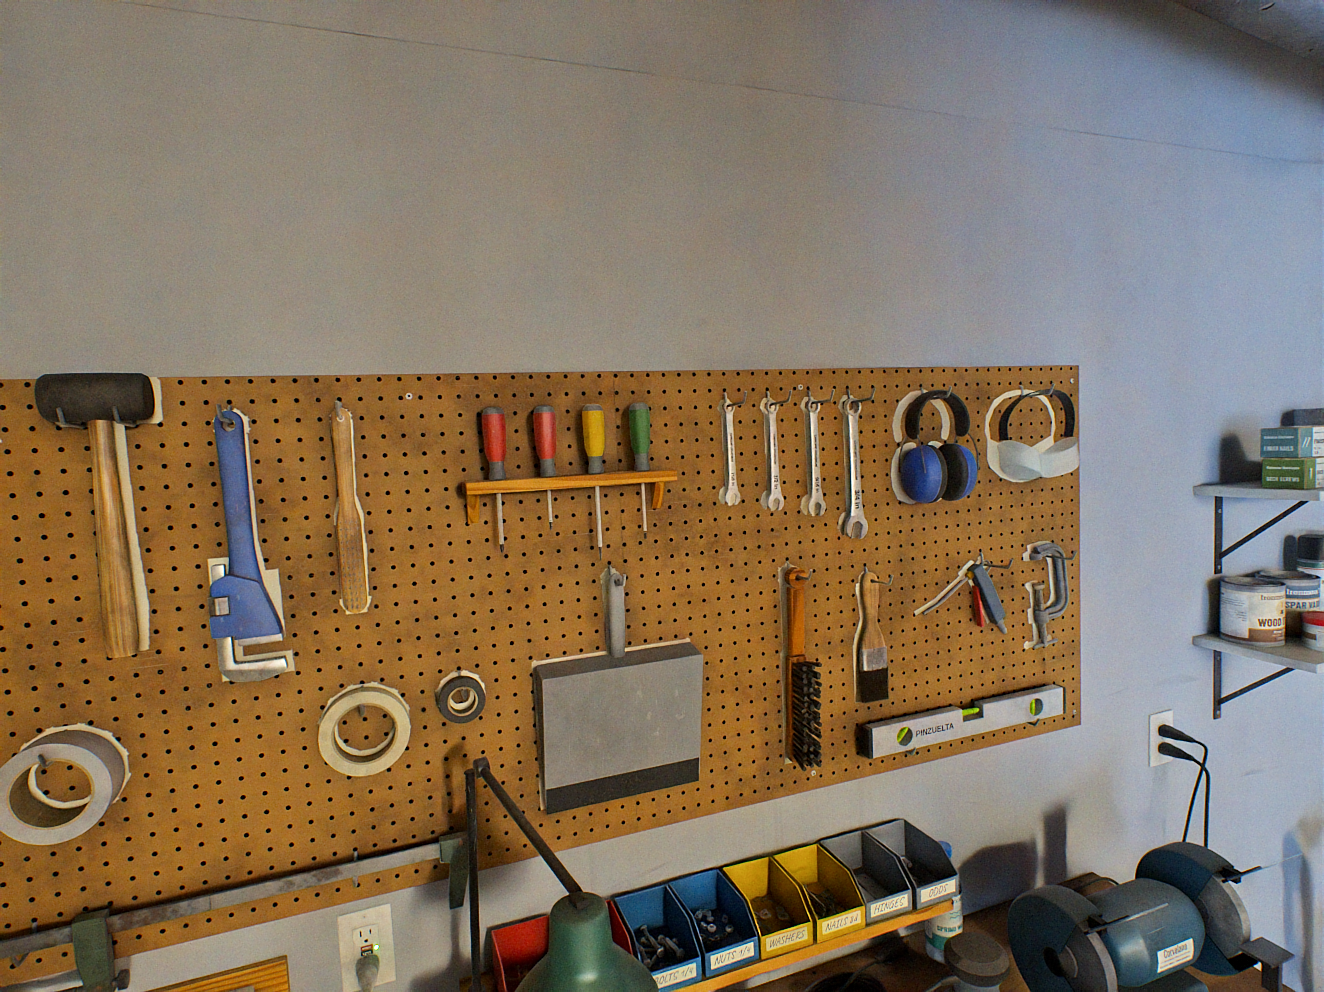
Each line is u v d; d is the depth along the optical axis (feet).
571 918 2.167
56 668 2.919
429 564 3.396
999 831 4.825
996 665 4.629
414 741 3.414
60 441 2.885
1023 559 4.659
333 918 3.411
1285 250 5.521
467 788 3.041
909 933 4.606
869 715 4.308
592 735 3.577
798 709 3.981
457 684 3.376
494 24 3.453
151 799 3.057
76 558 2.923
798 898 3.850
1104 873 5.191
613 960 2.203
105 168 2.959
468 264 3.469
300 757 3.248
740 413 3.912
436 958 3.587
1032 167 4.629
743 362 3.997
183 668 3.072
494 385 3.457
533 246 3.570
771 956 3.677
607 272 3.706
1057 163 4.699
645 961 3.551
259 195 3.153
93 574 2.946
